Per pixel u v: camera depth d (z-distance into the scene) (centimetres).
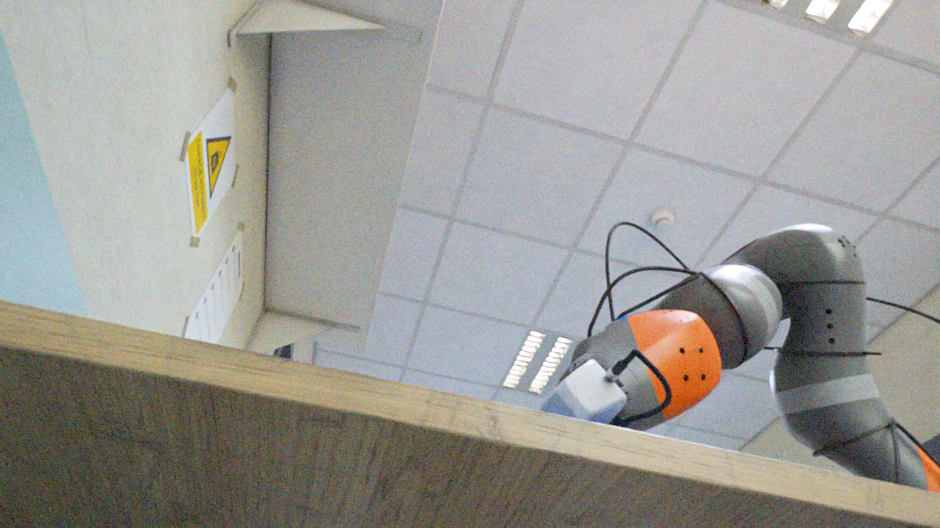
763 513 28.7
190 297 101.6
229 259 120.0
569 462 26.3
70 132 55.6
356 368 353.1
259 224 139.0
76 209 59.7
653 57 210.1
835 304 82.9
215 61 87.5
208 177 96.1
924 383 274.8
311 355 339.3
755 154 235.1
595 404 49.8
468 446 25.8
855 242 263.3
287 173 133.8
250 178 121.8
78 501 32.5
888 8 193.9
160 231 82.1
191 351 24.5
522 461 26.4
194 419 25.5
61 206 56.9
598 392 50.9
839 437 80.4
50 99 51.5
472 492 28.9
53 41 50.1
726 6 196.6
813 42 203.1
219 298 119.4
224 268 117.9
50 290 58.3
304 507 31.3
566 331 318.0
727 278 77.0
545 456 26.0
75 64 53.9
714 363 66.7
